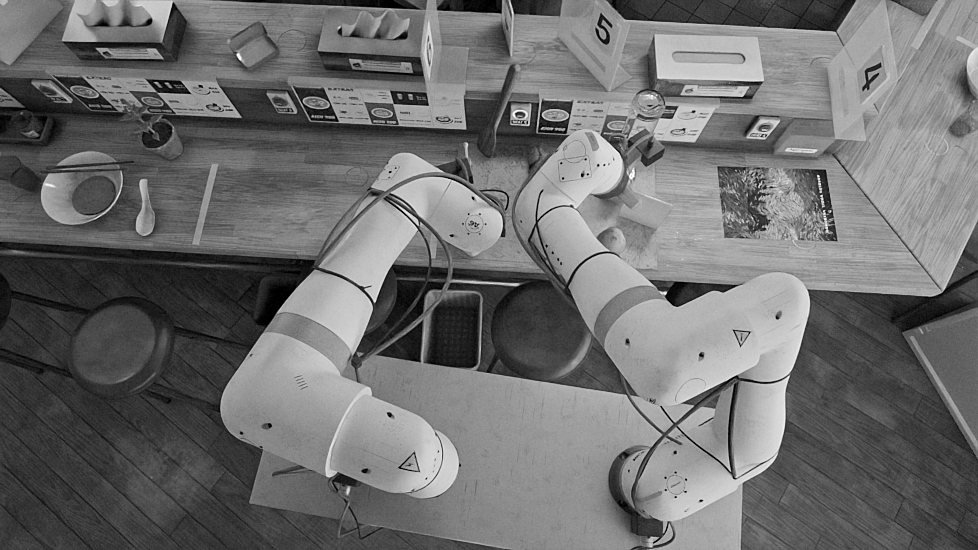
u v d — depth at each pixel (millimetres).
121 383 1666
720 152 1575
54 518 2118
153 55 1412
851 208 1522
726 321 799
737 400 953
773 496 2139
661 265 1473
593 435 1335
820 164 1564
